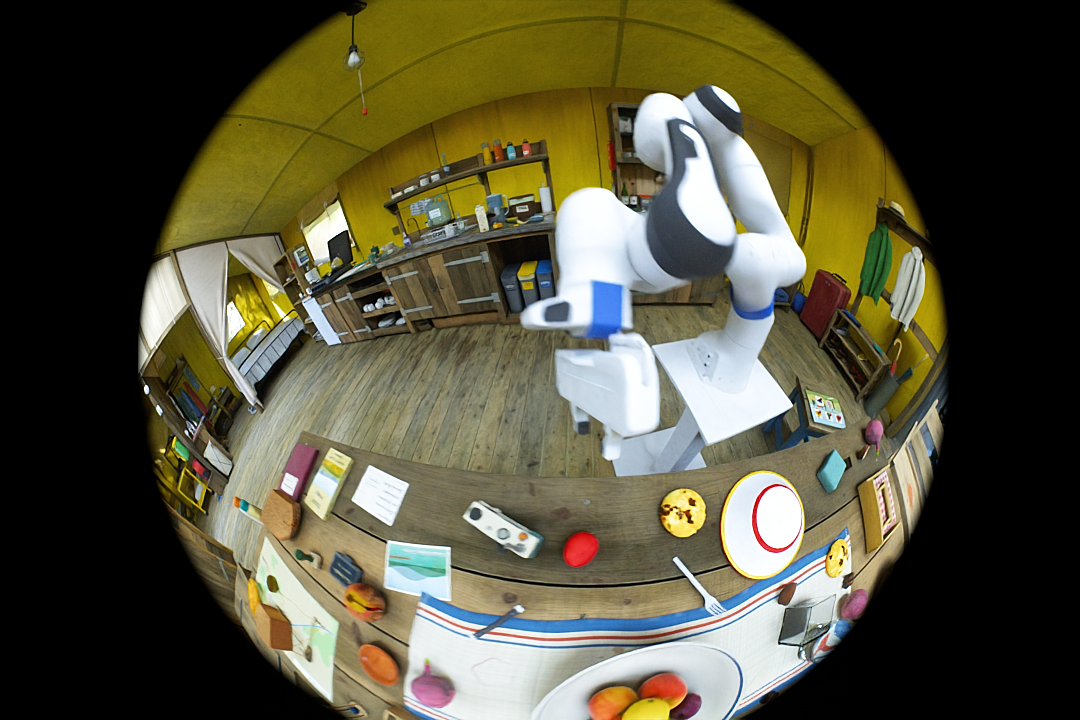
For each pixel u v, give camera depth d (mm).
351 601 173
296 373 2391
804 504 229
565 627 213
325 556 272
